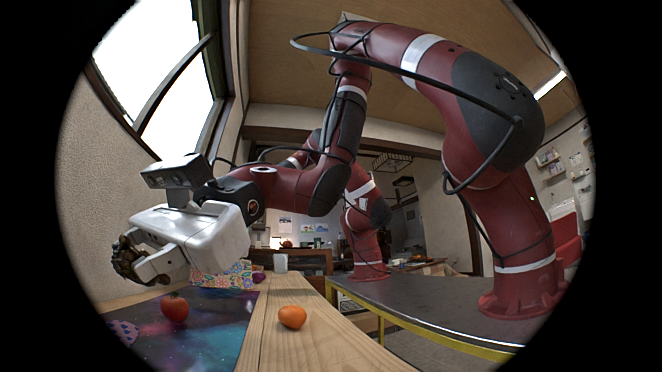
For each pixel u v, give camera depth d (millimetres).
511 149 129
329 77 1597
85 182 153
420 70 189
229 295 460
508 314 131
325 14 961
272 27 1035
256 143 2762
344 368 138
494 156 131
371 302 429
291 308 289
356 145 348
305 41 1198
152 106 400
